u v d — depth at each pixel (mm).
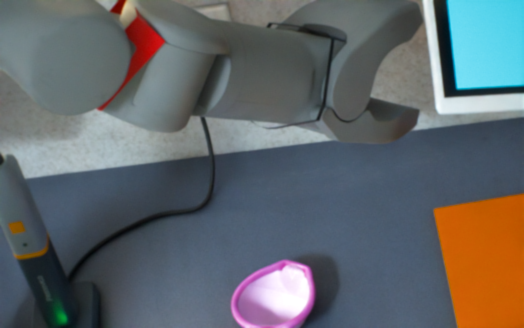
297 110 857
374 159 1126
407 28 908
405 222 1060
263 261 1057
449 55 751
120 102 763
